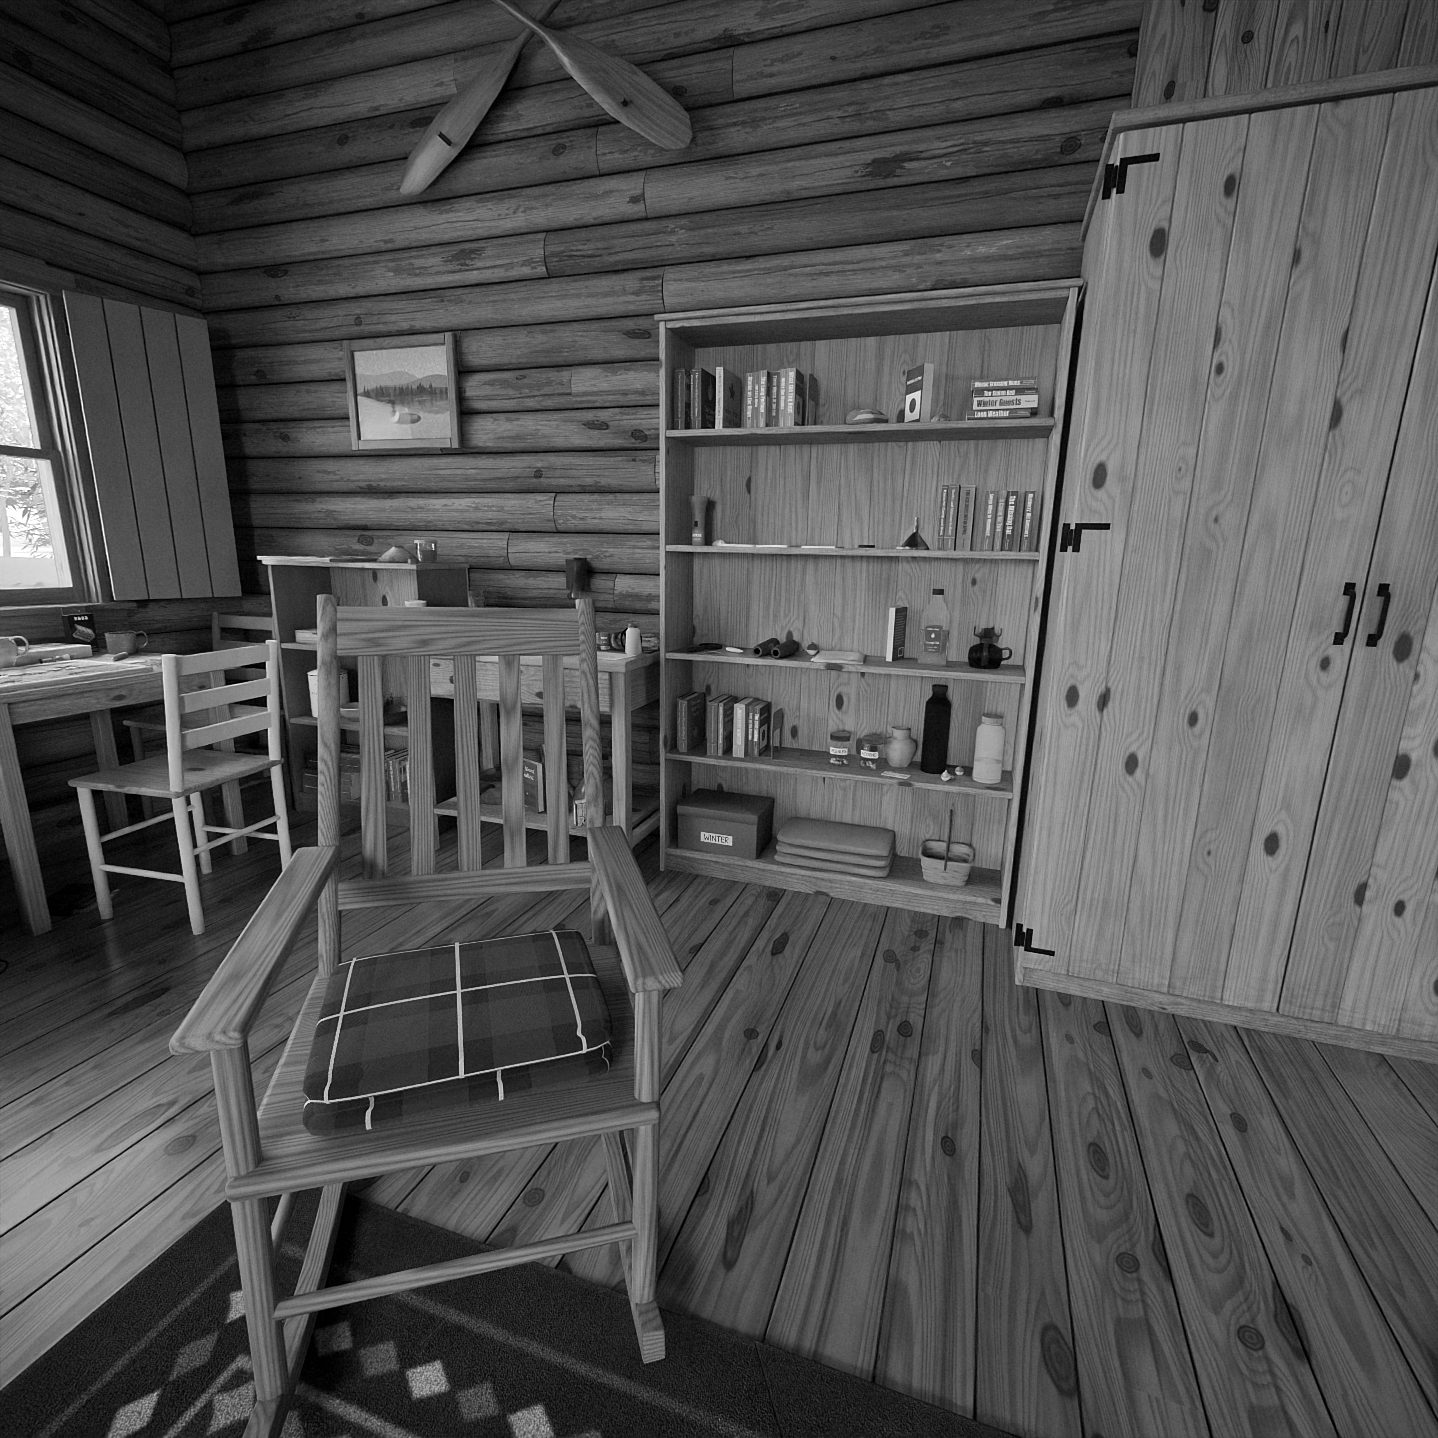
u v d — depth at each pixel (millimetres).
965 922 2425
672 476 2501
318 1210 1286
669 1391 1060
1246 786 1780
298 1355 1046
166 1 3023
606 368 2758
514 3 2587
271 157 3014
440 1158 941
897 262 2371
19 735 2791
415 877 1347
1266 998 1862
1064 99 2165
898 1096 1648
